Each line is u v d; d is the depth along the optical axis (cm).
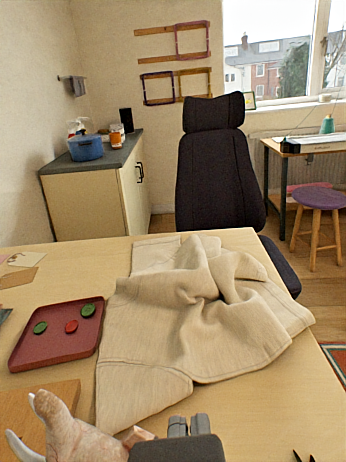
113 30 206.2
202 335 40.8
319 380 36.1
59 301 52.9
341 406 33.6
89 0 200.4
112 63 213.6
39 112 141.4
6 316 50.0
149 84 218.1
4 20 120.7
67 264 63.5
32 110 134.8
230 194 131.5
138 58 212.1
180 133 230.6
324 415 32.9
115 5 201.0
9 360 41.6
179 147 123.1
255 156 228.8
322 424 32.2
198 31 205.3
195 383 36.8
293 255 181.1
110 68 214.9
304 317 43.1
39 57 147.5
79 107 199.8
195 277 45.3
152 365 38.3
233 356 39.0
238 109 115.6
